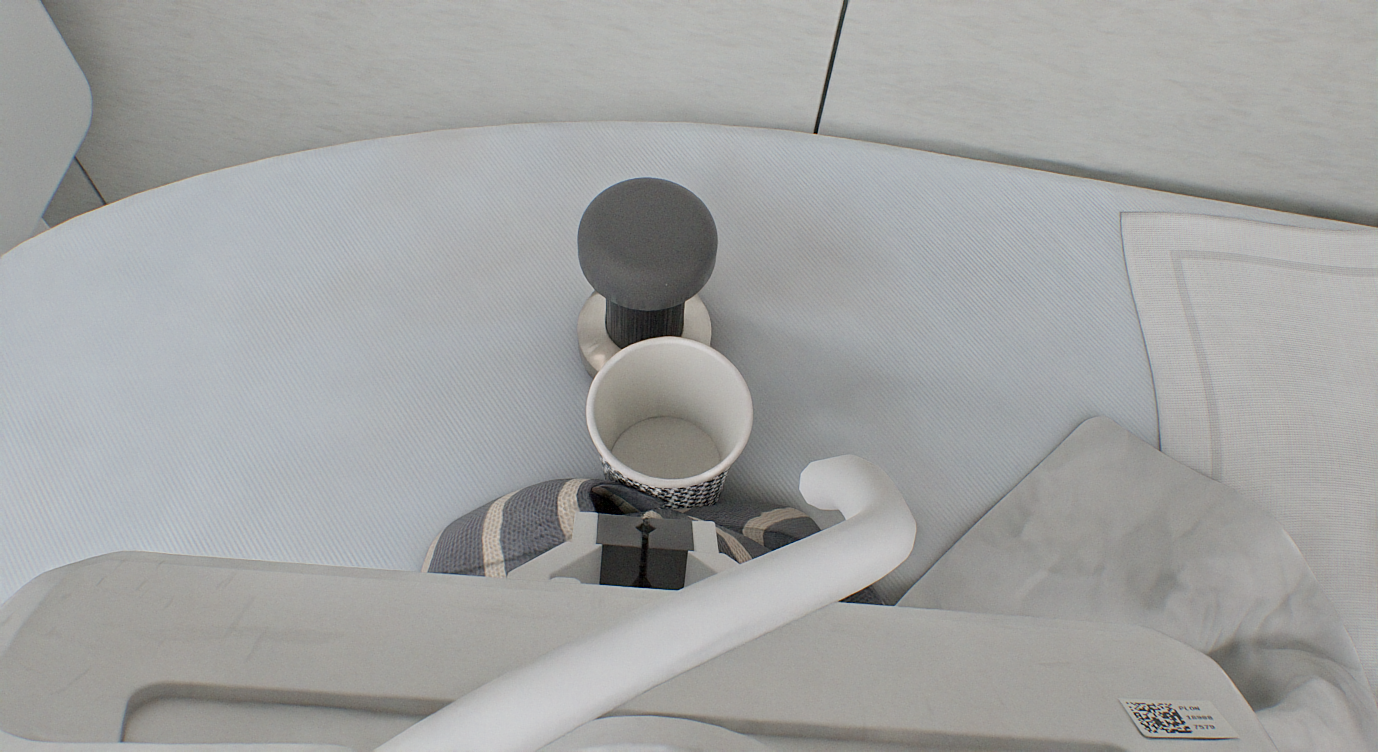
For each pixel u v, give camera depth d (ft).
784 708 0.561
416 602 0.615
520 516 1.396
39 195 2.427
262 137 2.908
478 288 1.685
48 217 3.440
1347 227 1.839
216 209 1.723
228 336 1.624
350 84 2.670
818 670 0.594
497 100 2.633
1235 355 1.706
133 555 0.631
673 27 2.344
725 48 2.371
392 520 1.512
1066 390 1.664
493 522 1.411
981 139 2.482
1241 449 1.633
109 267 1.665
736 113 2.538
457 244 1.719
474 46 2.489
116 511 1.496
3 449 1.526
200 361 1.604
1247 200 2.511
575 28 2.392
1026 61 2.267
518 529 1.394
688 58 2.414
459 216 1.743
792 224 1.772
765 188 1.801
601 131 1.835
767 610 0.220
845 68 2.364
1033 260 1.767
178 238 1.695
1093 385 1.670
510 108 2.650
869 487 0.261
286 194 1.743
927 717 0.566
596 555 0.759
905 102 2.422
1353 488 1.615
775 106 2.498
